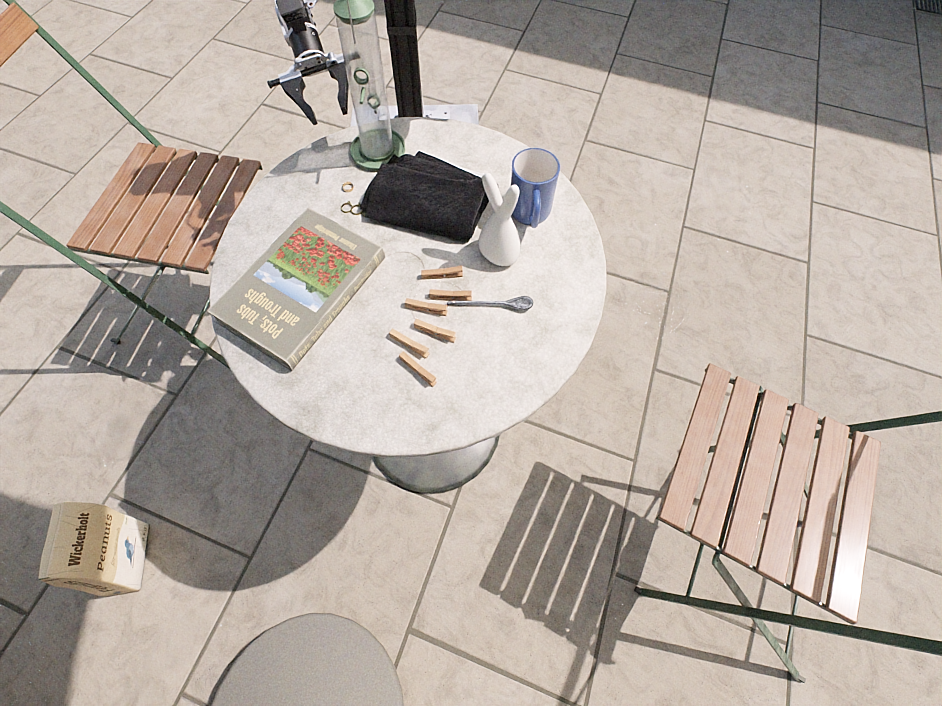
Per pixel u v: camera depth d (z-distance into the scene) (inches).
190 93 87.60
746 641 50.20
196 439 58.93
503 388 30.88
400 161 38.38
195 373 62.87
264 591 51.60
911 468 58.63
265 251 34.02
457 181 36.71
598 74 91.75
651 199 77.68
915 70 93.76
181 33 95.61
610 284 70.18
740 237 74.44
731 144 83.76
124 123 83.83
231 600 51.18
